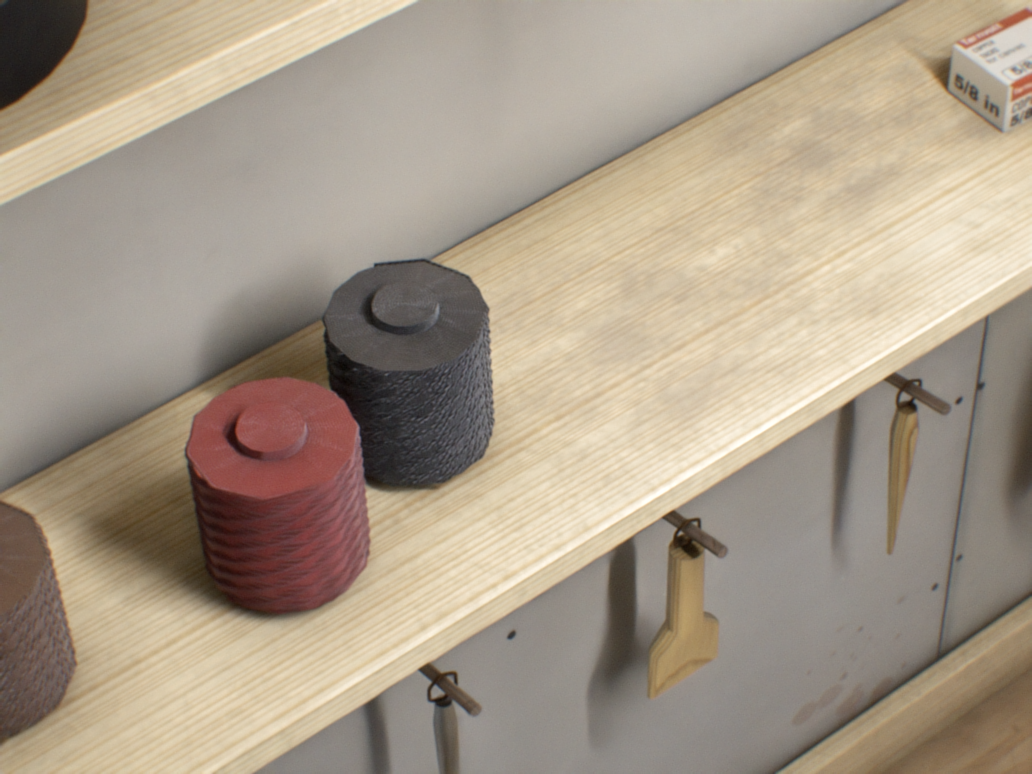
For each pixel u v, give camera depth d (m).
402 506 1.194
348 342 1.152
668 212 1.330
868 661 1.923
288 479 1.094
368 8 0.887
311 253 1.255
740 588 1.730
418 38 1.215
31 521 1.082
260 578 1.126
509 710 1.628
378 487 1.202
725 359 1.255
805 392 1.238
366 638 1.140
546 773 1.706
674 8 1.325
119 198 1.150
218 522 1.112
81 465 1.217
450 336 1.152
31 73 0.840
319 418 1.118
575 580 1.588
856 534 1.792
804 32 1.410
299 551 1.114
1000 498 1.906
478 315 1.162
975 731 2.029
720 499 1.645
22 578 1.060
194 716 1.112
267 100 1.174
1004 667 2.037
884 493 1.784
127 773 1.092
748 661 1.799
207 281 1.219
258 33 0.862
